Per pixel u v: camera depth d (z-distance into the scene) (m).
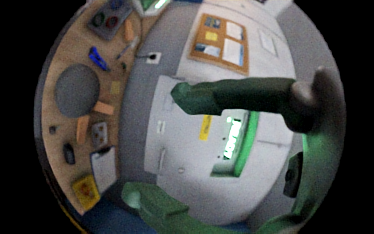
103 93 0.335
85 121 0.228
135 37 0.389
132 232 0.327
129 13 0.198
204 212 0.592
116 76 0.394
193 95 0.066
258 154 0.564
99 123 0.330
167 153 0.367
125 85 0.503
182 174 0.374
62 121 0.116
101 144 0.359
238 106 0.057
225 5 0.466
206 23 0.473
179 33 0.495
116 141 0.514
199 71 0.519
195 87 0.074
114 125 0.478
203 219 0.603
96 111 0.312
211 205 0.586
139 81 0.513
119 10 0.141
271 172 0.585
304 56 0.307
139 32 0.395
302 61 0.365
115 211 0.490
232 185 0.575
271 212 0.388
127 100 0.518
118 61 0.361
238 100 0.052
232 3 0.454
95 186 0.243
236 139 0.460
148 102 0.523
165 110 0.356
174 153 0.367
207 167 0.375
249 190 0.588
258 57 0.518
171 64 0.512
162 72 0.514
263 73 0.527
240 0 0.445
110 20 0.147
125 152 0.539
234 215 0.615
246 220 0.617
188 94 0.071
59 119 0.100
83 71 0.124
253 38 0.505
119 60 0.365
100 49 0.208
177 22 0.485
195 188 0.567
